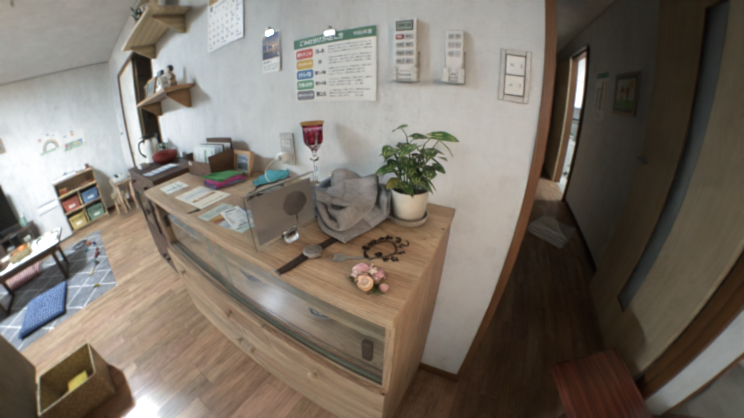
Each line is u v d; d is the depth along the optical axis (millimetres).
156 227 1349
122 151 2834
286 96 801
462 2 434
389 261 472
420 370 1084
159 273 1644
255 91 862
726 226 322
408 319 474
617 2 1019
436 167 550
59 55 1165
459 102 557
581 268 1643
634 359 662
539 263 1759
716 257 352
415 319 550
